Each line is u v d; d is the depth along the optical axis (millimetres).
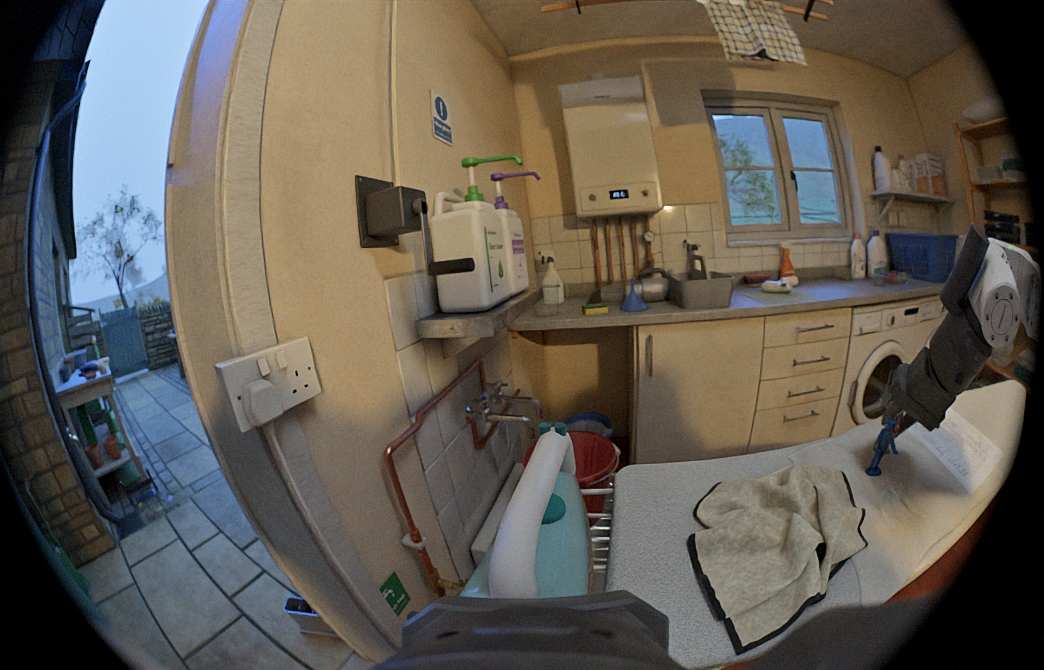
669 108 1520
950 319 106
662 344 1200
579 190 1486
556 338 1928
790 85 1221
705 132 1482
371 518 505
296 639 523
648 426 1260
